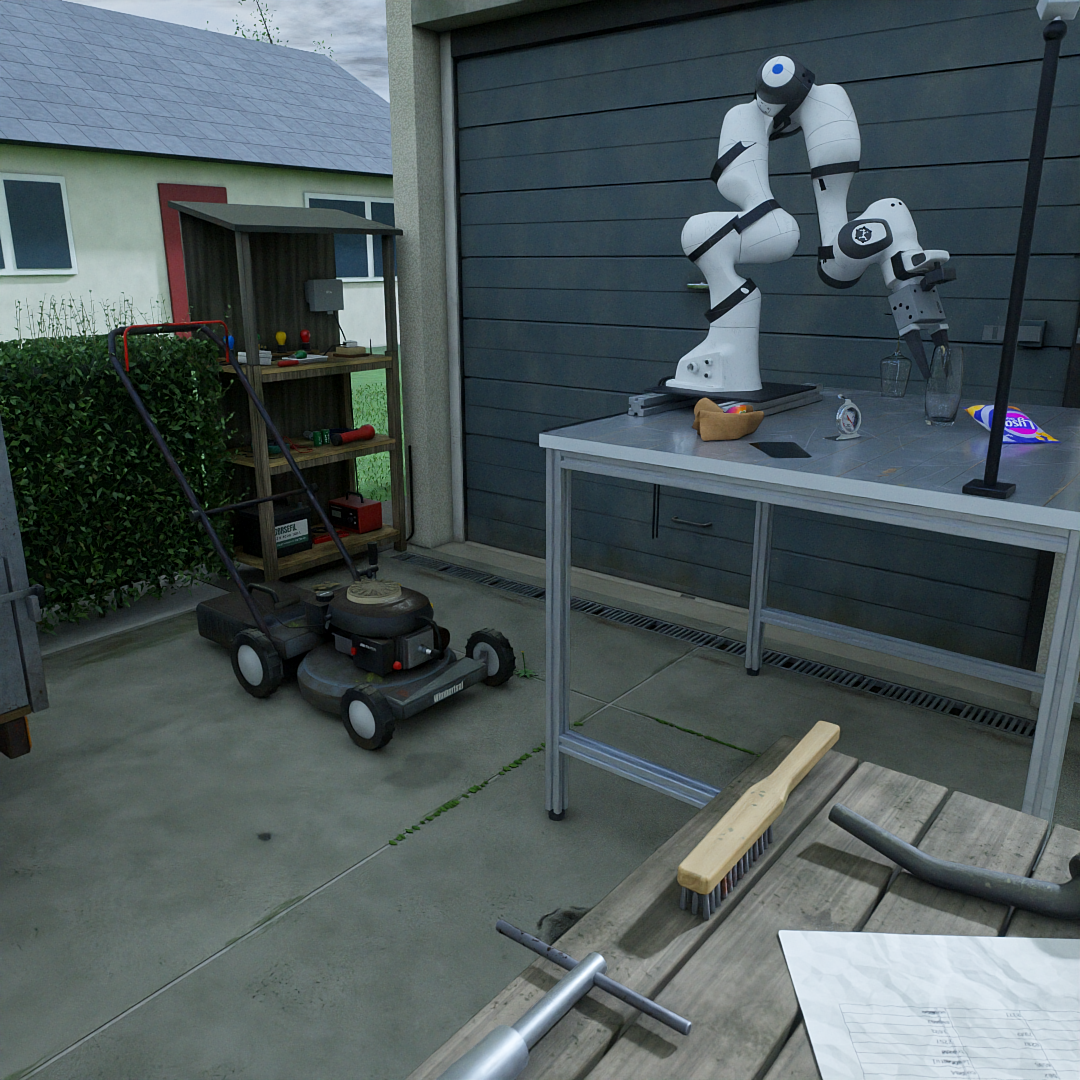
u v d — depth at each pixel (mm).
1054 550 1305
